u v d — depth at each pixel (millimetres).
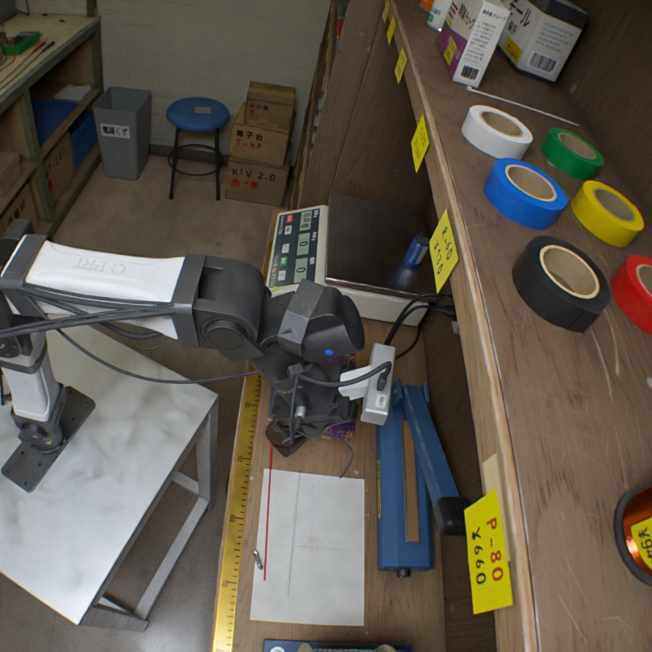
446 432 782
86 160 2197
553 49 506
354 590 647
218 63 2020
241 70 2051
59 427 694
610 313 272
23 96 1403
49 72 1971
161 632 1162
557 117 467
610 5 443
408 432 774
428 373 912
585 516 182
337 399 515
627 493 191
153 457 753
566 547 171
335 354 448
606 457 203
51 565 606
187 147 2402
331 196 1012
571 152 368
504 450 195
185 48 1952
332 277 862
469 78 447
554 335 246
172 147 2397
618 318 271
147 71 2038
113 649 1098
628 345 257
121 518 679
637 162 407
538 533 173
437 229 315
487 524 190
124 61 1987
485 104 432
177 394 834
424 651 608
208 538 1364
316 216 1017
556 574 164
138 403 805
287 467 746
